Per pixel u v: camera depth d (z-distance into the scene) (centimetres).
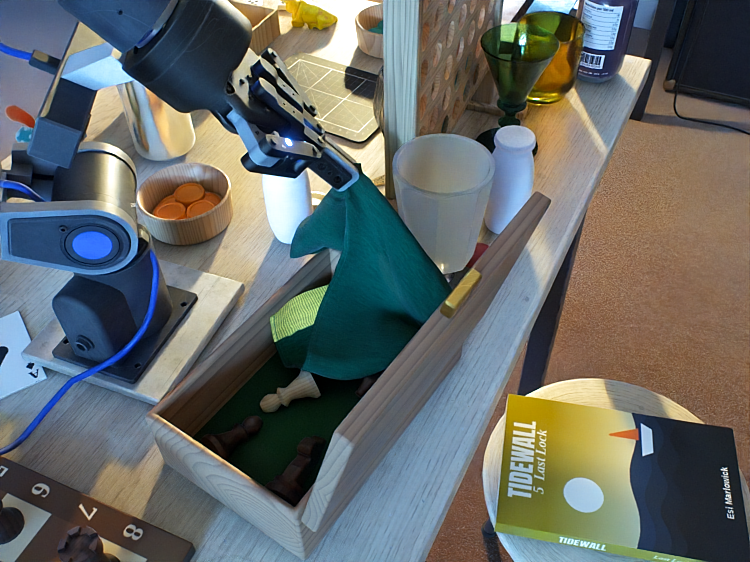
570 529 78.3
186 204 73.1
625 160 200.4
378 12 98.2
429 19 57.0
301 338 59.6
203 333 61.8
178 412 52.6
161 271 60.5
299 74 91.9
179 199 73.2
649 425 86.9
